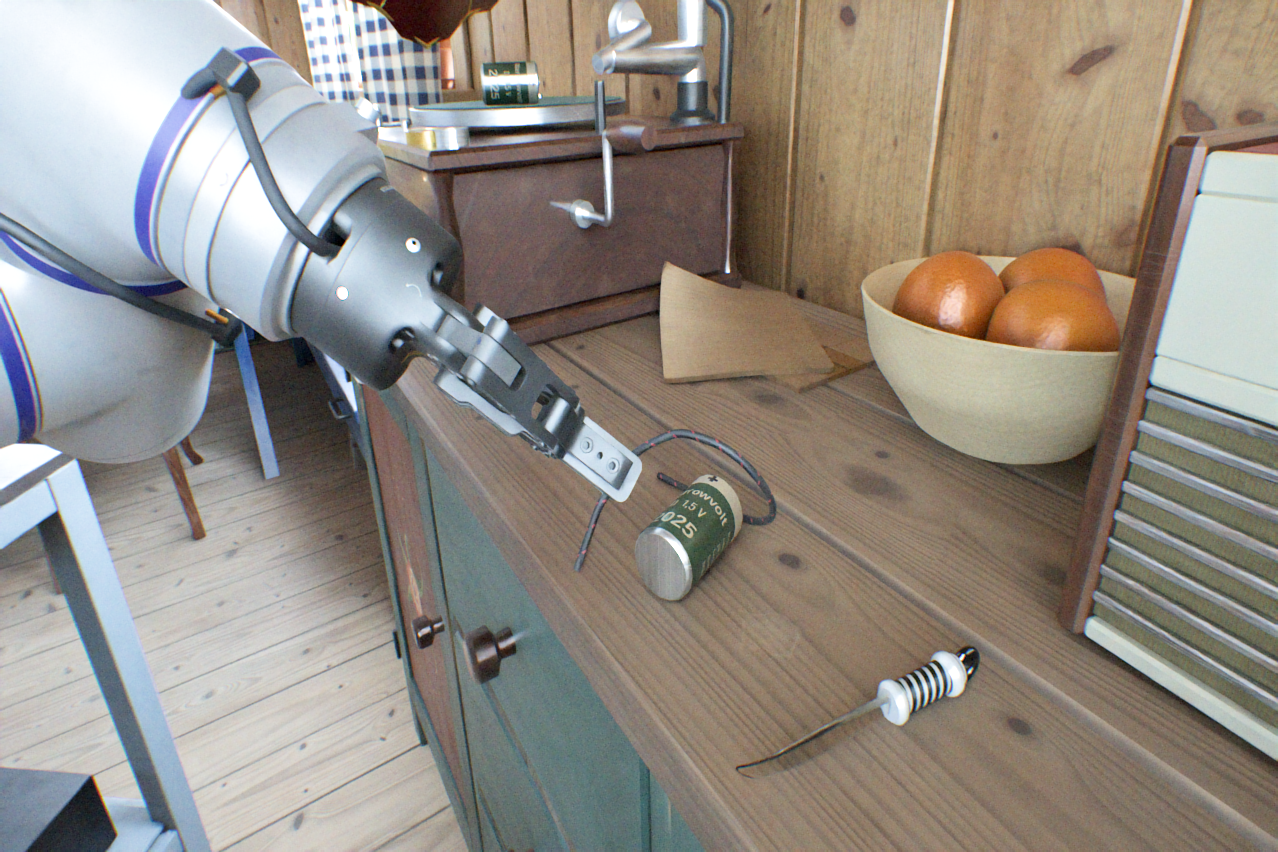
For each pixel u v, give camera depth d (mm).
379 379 308
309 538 1786
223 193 269
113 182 269
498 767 647
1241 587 246
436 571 717
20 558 1752
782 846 228
